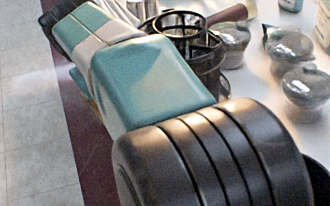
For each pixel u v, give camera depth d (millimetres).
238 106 274
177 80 320
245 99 283
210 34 889
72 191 1904
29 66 2636
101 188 1910
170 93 309
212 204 233
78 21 490
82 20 484
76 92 2427
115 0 1208
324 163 876
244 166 242
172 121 271
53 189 1917
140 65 334
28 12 3151
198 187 235
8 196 1898
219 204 234
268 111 266
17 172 2000
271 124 258
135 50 345
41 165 2026
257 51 1184
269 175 244
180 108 297
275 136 253
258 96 1041
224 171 240
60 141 2140
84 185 1926
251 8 1275
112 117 329
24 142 2146
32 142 2143
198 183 235
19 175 1986
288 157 249
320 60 1141
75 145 2115
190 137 252
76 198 1874
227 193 236
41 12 3143
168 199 229
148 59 340
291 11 1328
